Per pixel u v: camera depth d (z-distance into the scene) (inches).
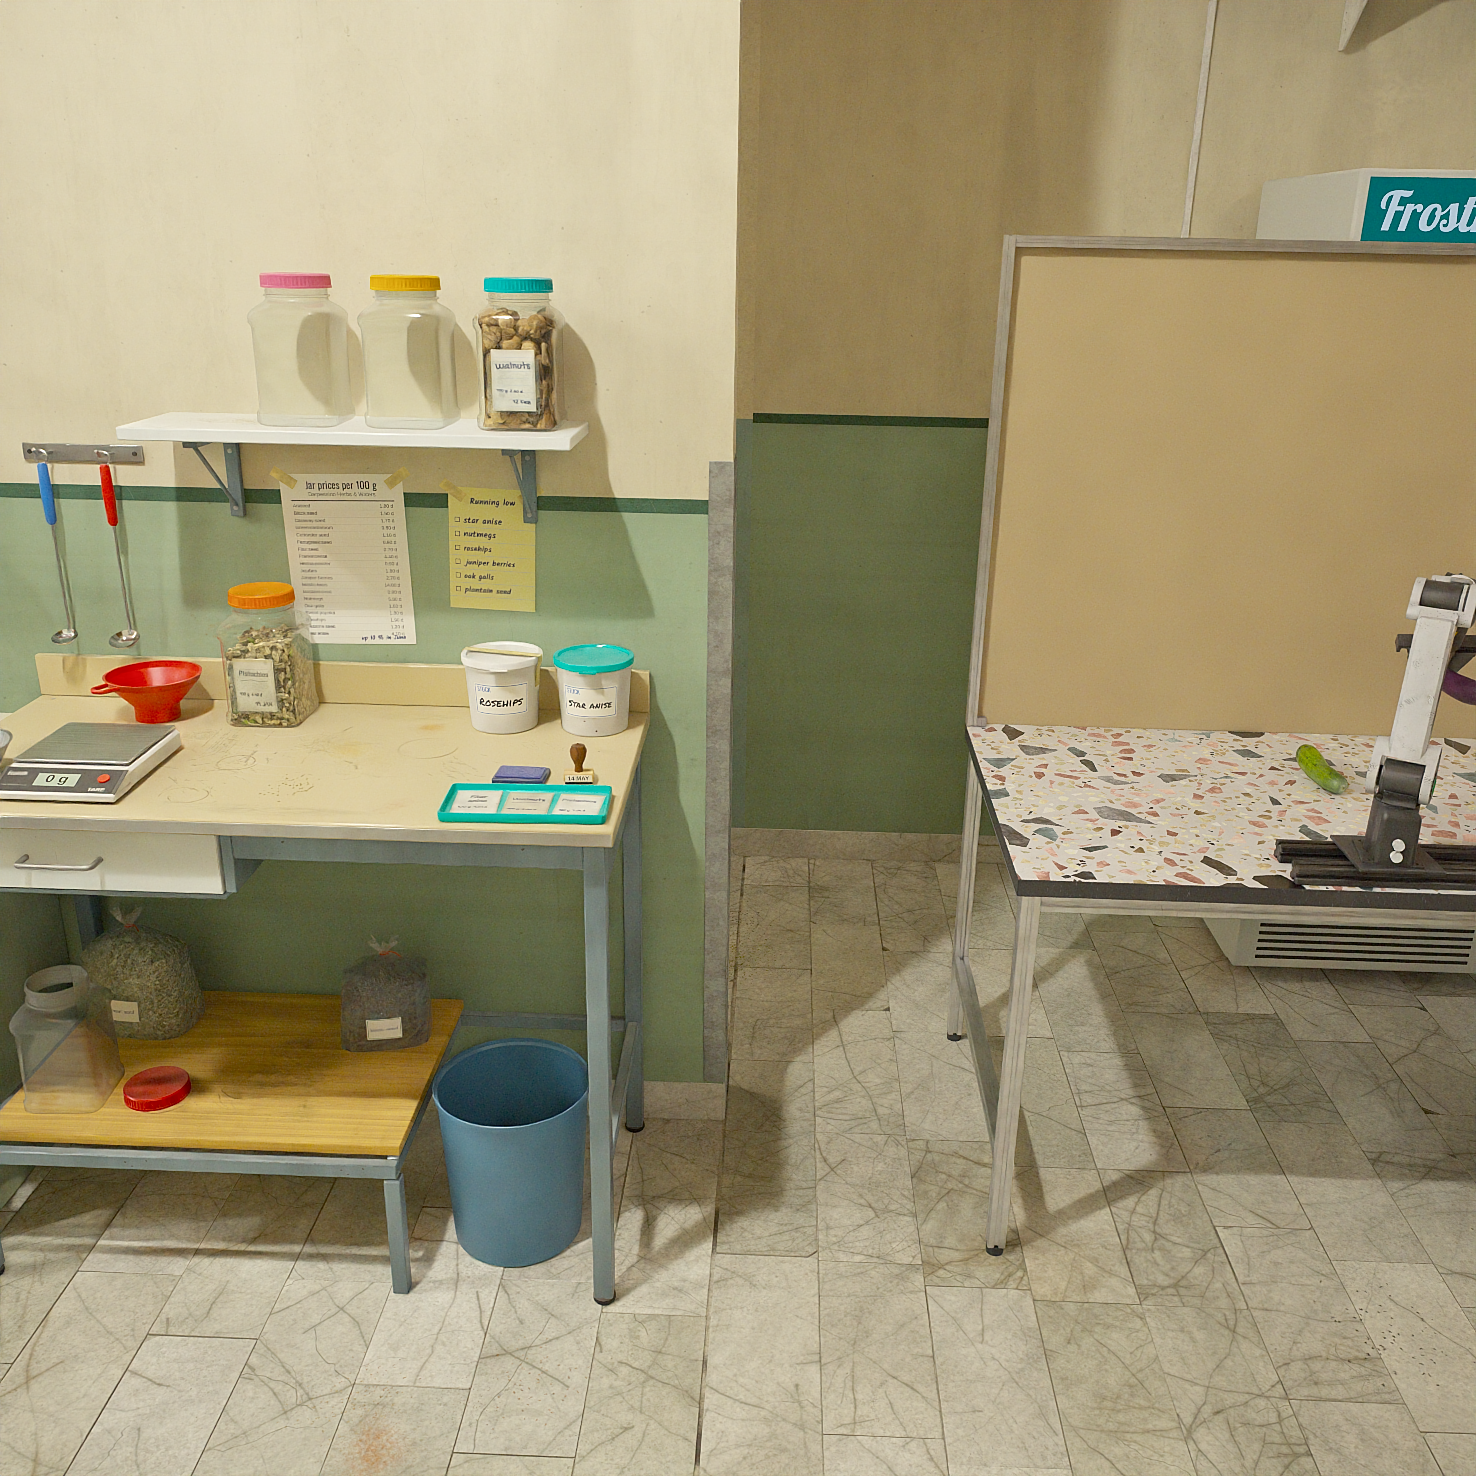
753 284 132.47
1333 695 107.92
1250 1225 96.69
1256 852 87.39
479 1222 90.20
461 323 87.19
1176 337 99.20
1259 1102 110.64
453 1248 93.02
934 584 141.98
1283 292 97.85
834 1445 78.36
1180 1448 78.59
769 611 143.60
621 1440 78.42
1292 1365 84.58
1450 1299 90.16
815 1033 119.11
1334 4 122.54
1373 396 100.04
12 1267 90.57
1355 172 105.70
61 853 78.53
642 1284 90.13
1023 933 84.75
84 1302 87.74
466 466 90.31
